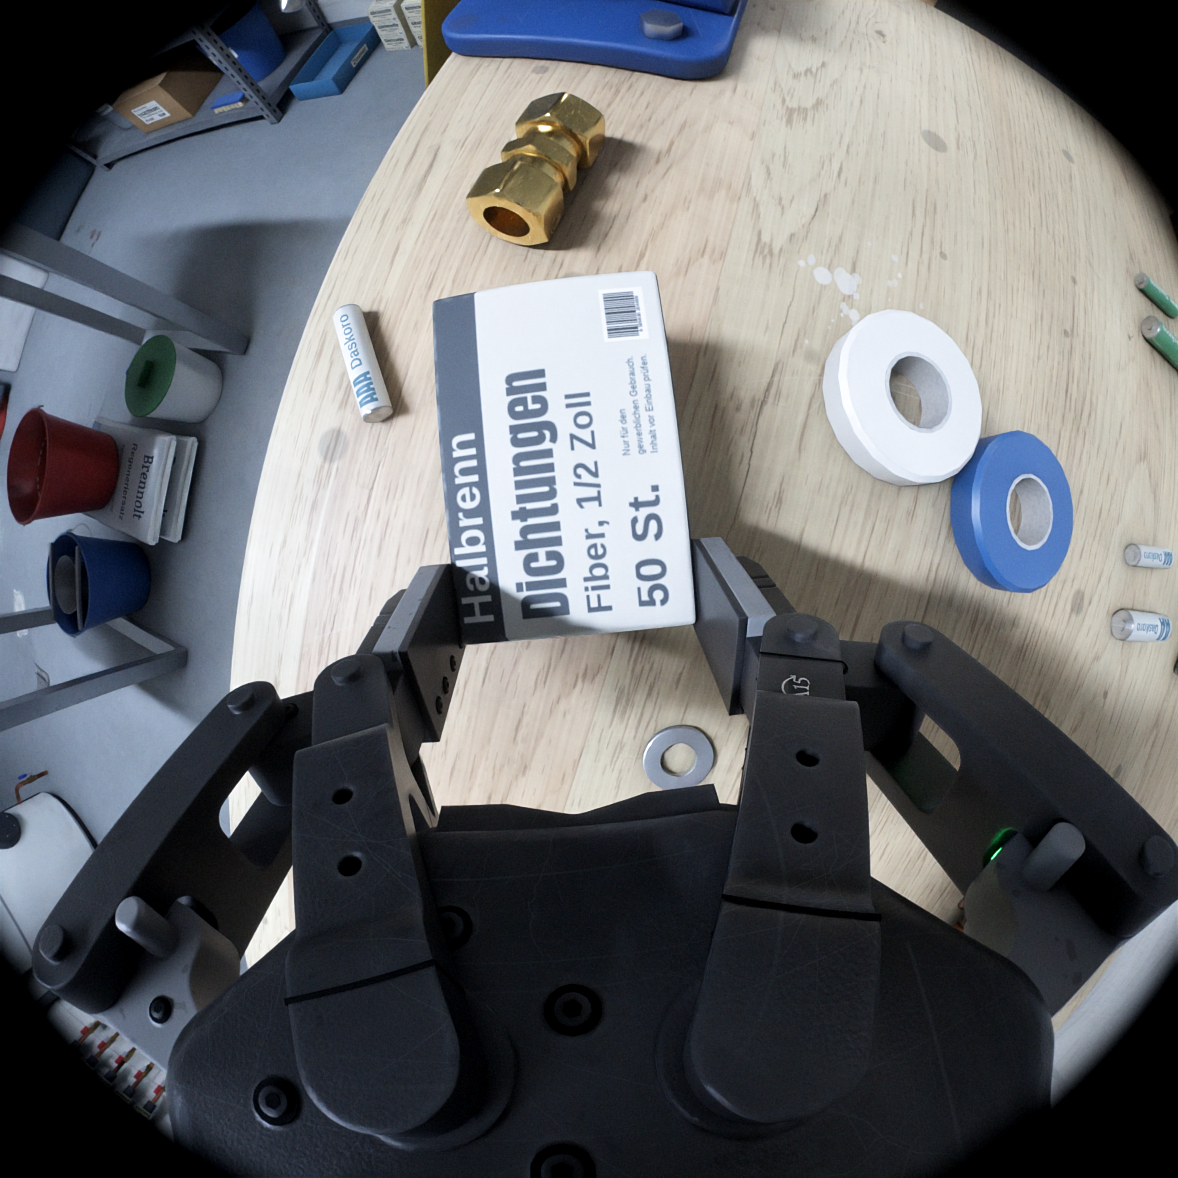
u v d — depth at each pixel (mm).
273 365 1021
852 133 130
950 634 151
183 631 1106
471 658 157
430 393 148
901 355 126
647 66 125
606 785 160
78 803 1222
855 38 119
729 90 130
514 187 112
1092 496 142
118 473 891
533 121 111
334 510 153
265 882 57
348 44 875
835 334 141
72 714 1171
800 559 150
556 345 102
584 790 160
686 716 157
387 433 149
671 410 103
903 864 161
